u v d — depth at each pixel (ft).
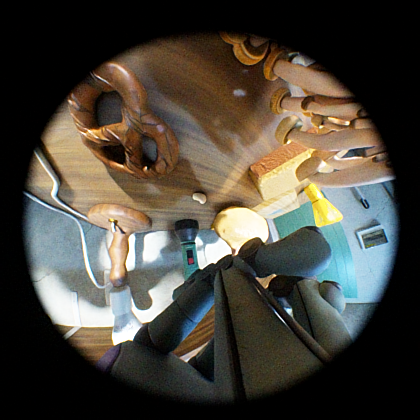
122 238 0.340
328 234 1.391
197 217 0.667
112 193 0.204
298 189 0.430
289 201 0.507
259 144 0.165
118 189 0.202
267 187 0.239
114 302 0.165
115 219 0.271
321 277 1.295
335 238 1.156
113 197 0.223
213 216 0.713
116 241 0.304
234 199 0.478
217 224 0.484
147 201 0.328
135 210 0.356
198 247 1.064
